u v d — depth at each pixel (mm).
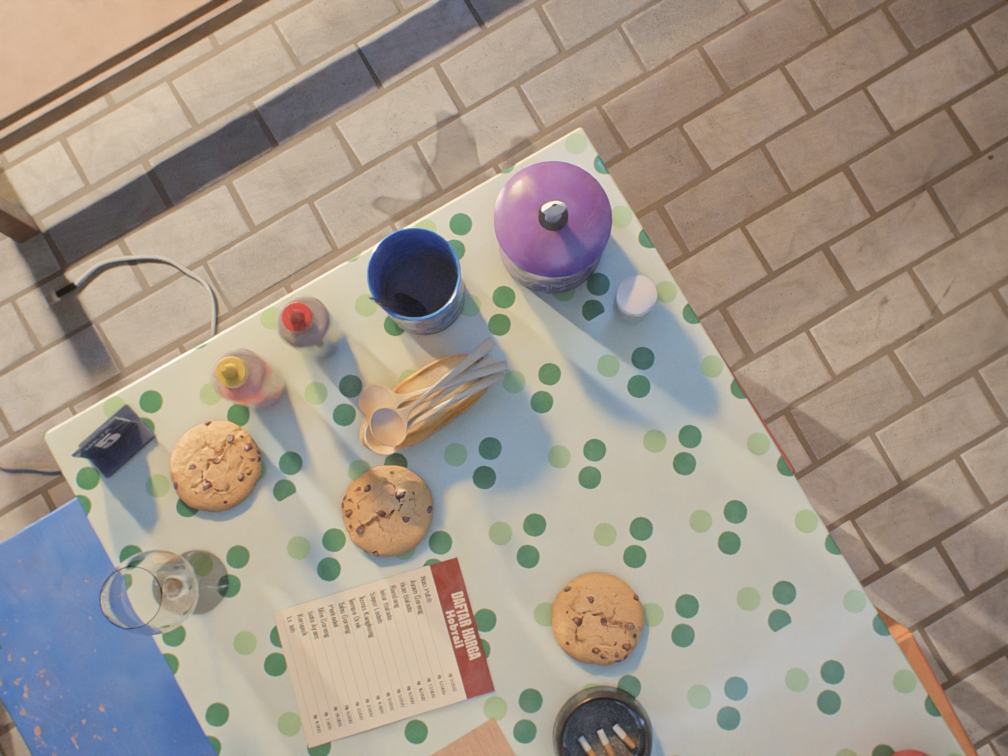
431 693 1367
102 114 2198
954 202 2184
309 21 2215
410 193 2183
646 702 1367
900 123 2197
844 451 2138
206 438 1382
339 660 1370
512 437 1397
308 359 1406
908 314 2162
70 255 2171
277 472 1392
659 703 1367
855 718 1365
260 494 1390
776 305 2164
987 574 2115
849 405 2146
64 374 2148
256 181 2186
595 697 1336
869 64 2209
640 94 2203
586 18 2216
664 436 1397
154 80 2204
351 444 1396
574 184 1298
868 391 2149
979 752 2085
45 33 1755
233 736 1362
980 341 2158
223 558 1382
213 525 1386
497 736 1362
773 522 1387
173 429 1397
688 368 1405
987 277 2170
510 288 1414
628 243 1420
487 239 1420
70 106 2044
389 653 1371
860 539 2122
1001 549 2120
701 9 2218
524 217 1294
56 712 1658
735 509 1389
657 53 2210
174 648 1372
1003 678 2098
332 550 1383
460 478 1392
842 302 2166
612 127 2198
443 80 2206
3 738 2086
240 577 1380
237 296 2163
